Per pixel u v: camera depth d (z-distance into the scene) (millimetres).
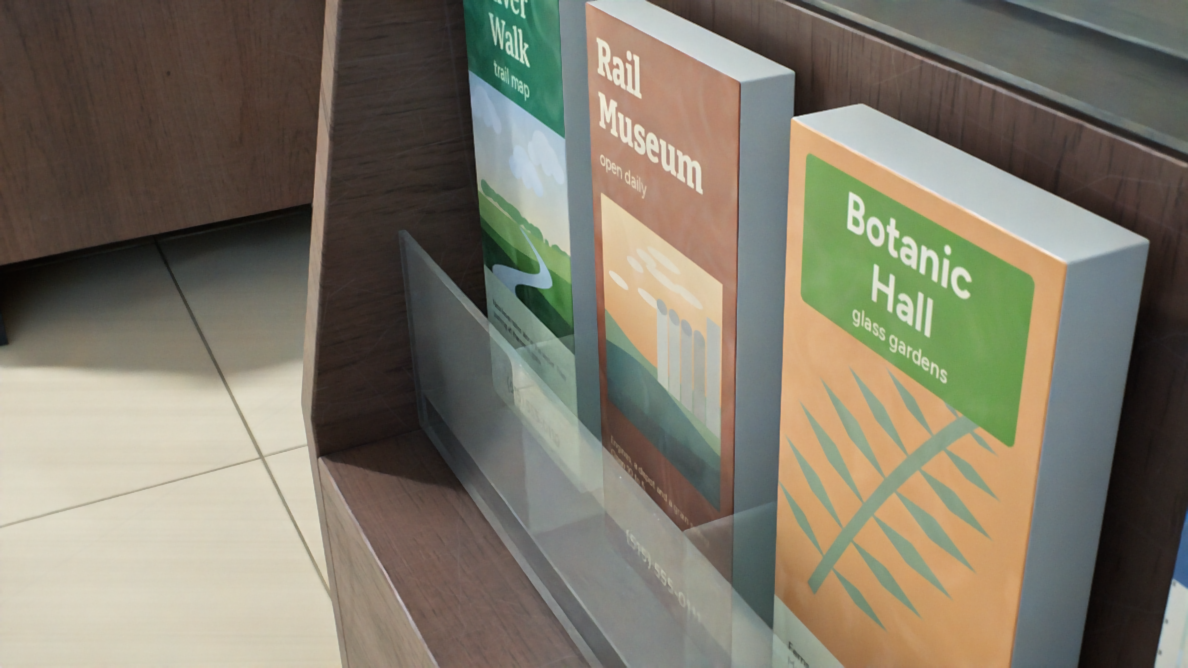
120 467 1384
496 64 554
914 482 335
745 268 402
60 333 1646
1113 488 316
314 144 1685
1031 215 289
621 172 458
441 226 630
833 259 345
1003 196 299
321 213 606
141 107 1576
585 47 496
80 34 1515
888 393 336
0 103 1508
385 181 608
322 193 603
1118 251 274
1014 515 302
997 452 303
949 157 320
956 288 302
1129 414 306
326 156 594
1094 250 273
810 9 384
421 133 606
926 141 330
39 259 1834
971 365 304
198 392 1512
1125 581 319
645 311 467
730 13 422
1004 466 302
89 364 1576
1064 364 281
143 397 1506
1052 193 312
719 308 417
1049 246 276
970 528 318
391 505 614
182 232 1899
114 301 1718
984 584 319
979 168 314
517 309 601
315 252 618
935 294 310
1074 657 327
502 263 605
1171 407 294
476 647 529
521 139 548
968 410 309
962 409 311
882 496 350
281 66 1627
